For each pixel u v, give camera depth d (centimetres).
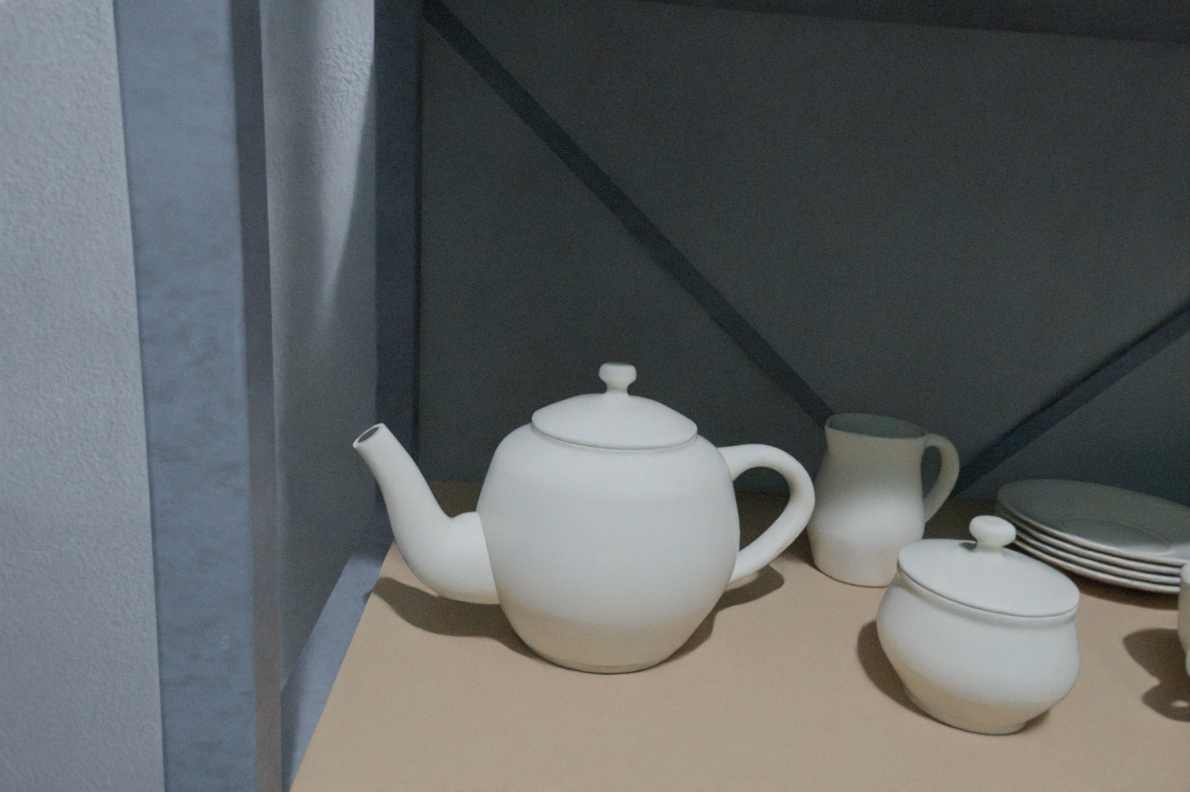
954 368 69.4
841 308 67.4
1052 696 36.6
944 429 70.7
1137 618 51.2
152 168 23.1
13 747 70.3
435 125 61.4
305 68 59.8
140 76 22.5
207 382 24.6
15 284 61.6
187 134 22.9
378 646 42.2
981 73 63.9
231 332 24.3
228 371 24.5
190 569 25.9
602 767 34.3
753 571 46.5
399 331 61.4
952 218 66.4
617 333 66.3
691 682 40.8
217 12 22.3
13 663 68.5
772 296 66.7
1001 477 72.2
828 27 62.2
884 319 67.9
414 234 59.9
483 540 40.4
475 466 67.9
